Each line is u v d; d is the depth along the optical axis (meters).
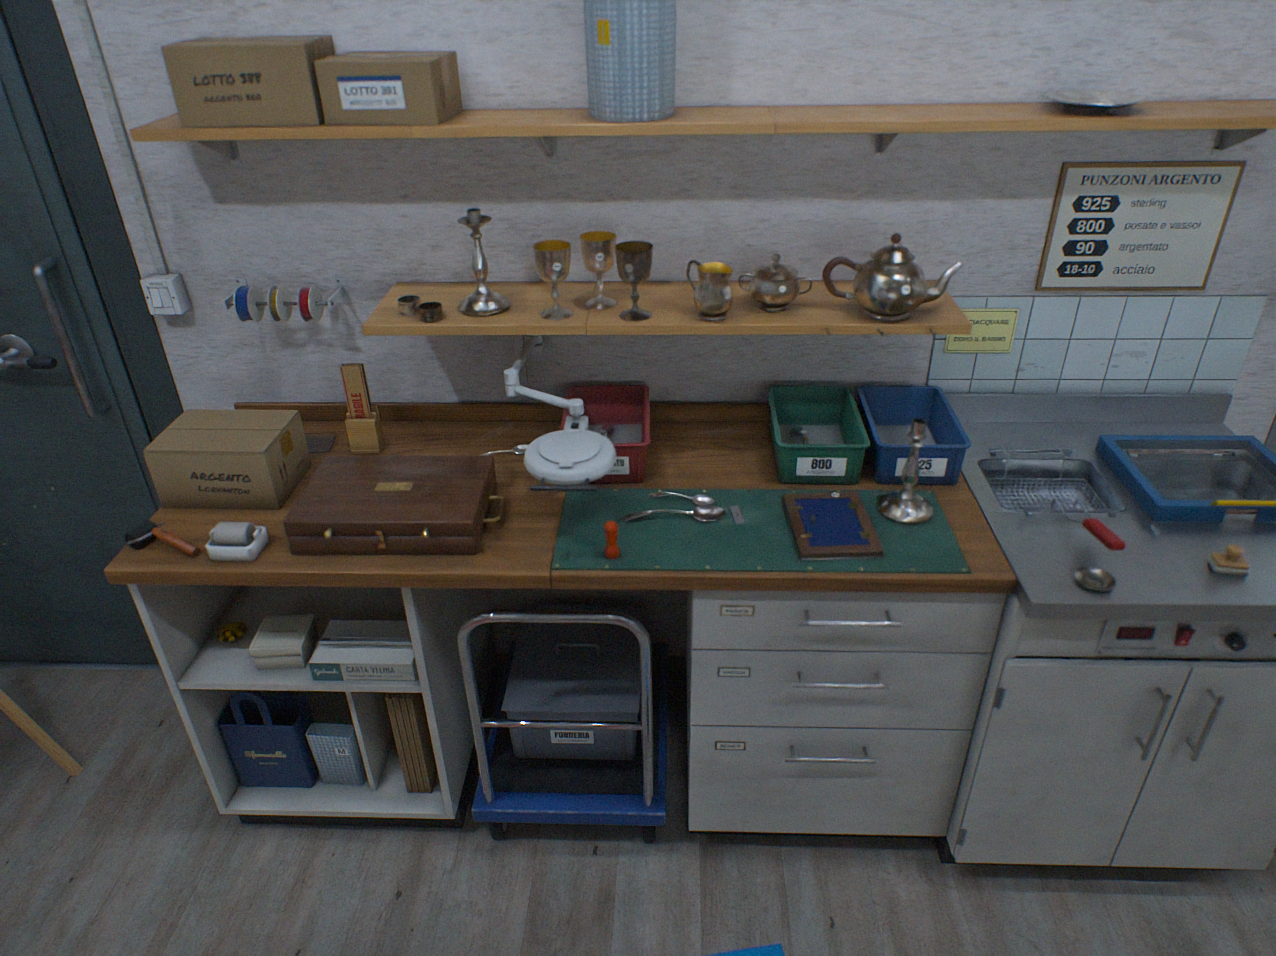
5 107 1.817
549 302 1.850
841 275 1.935
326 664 1.830
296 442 1.881
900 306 1.684
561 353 2.058
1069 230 1.855
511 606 2.462
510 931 1.918
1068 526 1.712
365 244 1.941
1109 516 1.734
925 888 1.987
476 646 2.263
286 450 1.833
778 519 1.745
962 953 1.860
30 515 2.359
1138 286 1.912
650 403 2.093
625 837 2.113
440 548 1.660
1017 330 1.977
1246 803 1.792
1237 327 1.953
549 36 1.712
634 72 1.576
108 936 1.925
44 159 1.875
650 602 2.436
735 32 1.695
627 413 2.079
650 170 1.835
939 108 1.692
